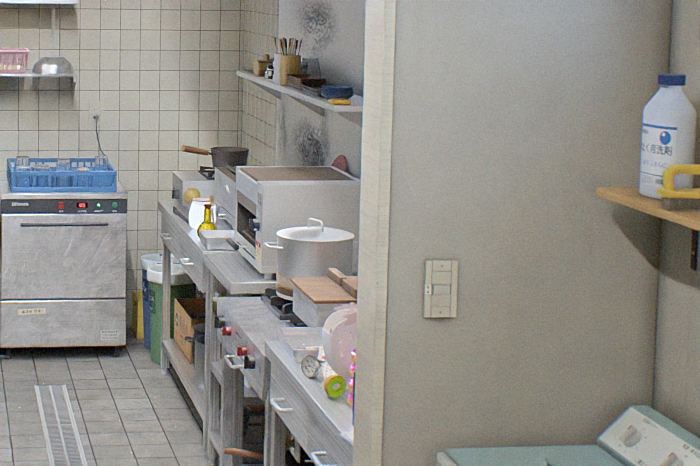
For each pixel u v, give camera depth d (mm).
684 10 2994
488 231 3043
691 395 2963
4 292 6886
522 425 3095
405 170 3007
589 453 3004
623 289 3093
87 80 7436
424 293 3033
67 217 6888
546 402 3096
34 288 6902
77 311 6938
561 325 3083
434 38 2987
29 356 7026
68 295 6925
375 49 3021
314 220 4756
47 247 6890
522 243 3055
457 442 3080
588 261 3077
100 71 7440
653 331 3111
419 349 3050
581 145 3049
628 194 2914
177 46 7476
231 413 4933
